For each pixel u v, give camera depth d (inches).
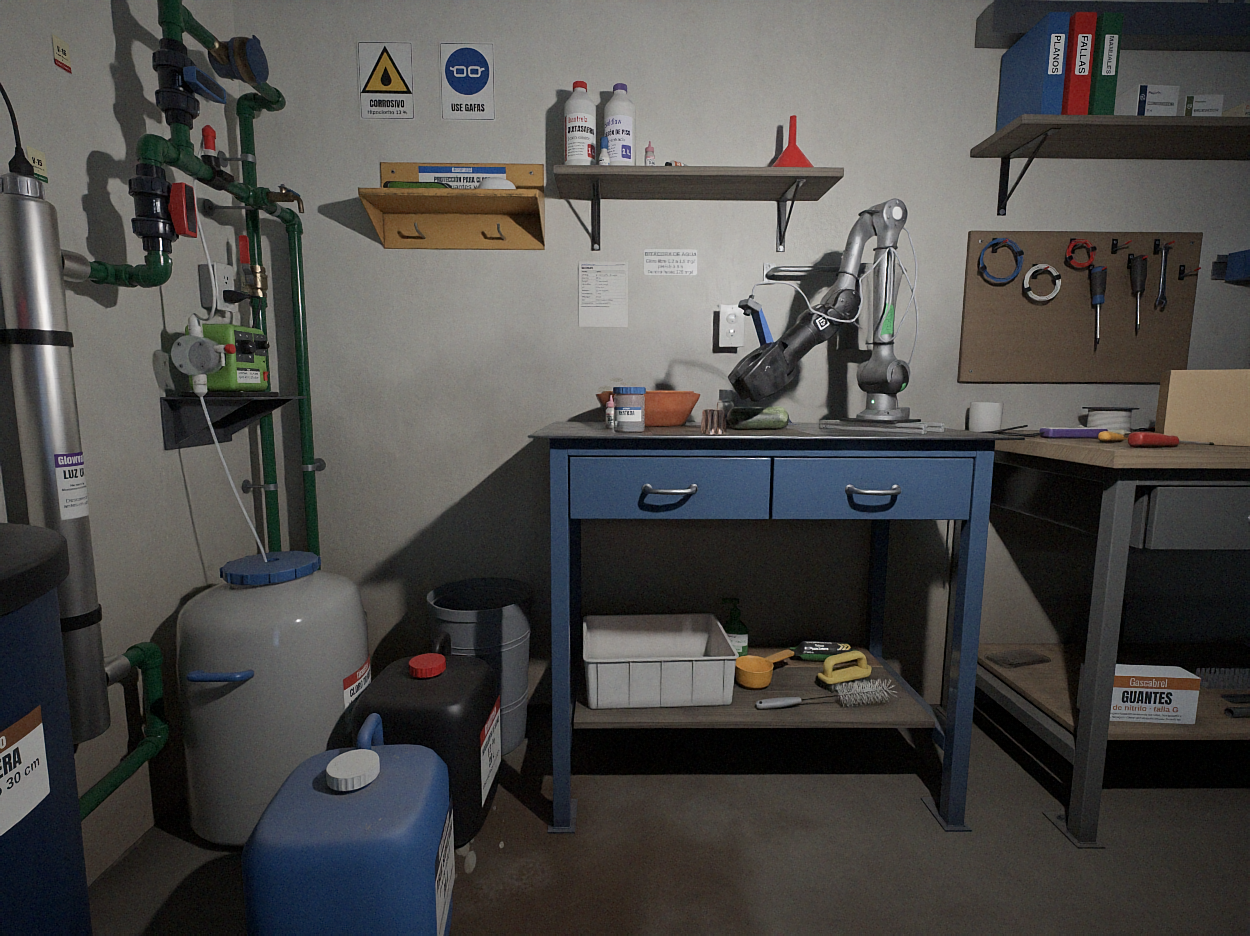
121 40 49.72
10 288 37.89
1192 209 68.00
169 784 55.40
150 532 53.02
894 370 53.81
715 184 61.98
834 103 66.14
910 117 66.42
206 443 59.78
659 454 49.31
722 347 69.26
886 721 55.45
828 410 70.31
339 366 68.99
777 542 72.19
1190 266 68.08
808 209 67.49
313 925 34.34
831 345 69.38
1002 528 72.32
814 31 65.20
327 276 67.75
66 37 44.75
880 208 52.92
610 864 49.51
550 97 65.70
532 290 68.21
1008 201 67.65
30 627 22.55
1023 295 68.26
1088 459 49.12
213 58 52.73
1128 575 73.24
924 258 68.31
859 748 65.79
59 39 44.10
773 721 55.32
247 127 61.56
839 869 49.12
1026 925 44.05
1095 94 58.56
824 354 69.50
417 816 36.83
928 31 65.35
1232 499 48.35
